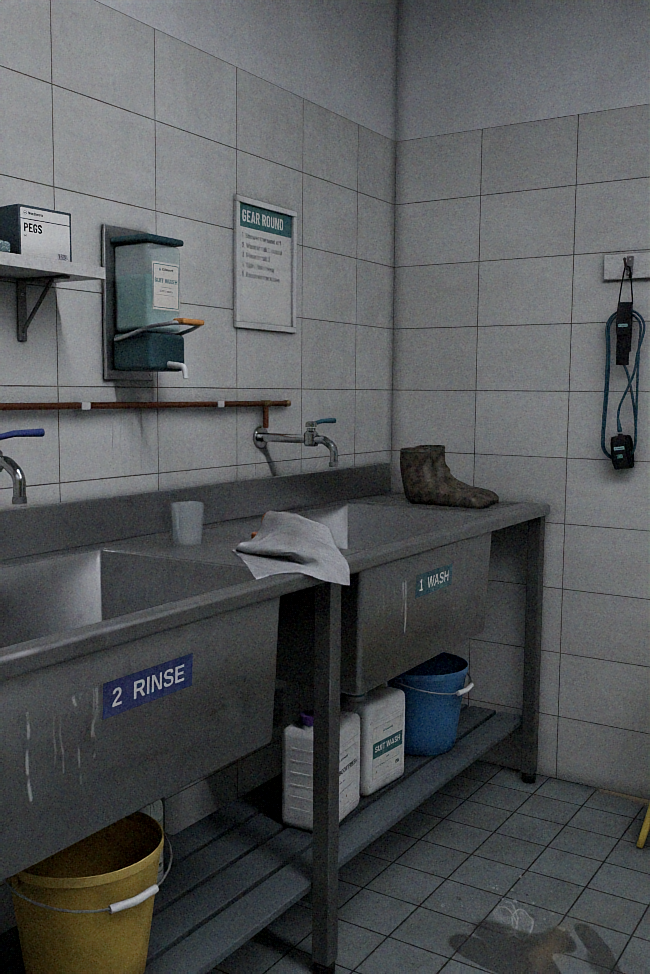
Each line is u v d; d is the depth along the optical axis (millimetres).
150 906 1610
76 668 1347
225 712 1655
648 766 2819
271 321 2575
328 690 1884
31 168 1878
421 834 2594
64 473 1998
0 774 1251
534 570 2870
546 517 2925
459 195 2993
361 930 2130
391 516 2766
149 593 1937
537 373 2904
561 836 2589
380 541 2790
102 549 2008
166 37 2174
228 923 1796
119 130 2070
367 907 2225
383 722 2378
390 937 2103
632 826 2652
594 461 2832
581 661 2903
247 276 2474
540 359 2895
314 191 2718
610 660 2854
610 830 2627
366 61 2912
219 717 1642
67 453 2001
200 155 2297
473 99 2943
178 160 2233
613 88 2717
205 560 1877
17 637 1828
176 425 2284
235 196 2407
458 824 2655
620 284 2750
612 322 2771
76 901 1502
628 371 2758
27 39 1851
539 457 2922
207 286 2348
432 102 3017
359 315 2969
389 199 3084
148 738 1492
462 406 3045
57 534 1971
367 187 2963
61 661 1273
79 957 1526
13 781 1271
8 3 1810
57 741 1330
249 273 2480
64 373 1981
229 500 2448
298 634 2125
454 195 3002
